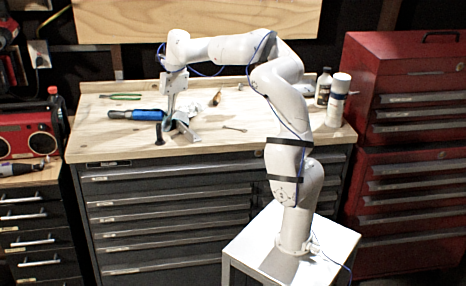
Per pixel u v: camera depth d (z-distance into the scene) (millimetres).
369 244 1842
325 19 1890
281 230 1311
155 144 1447
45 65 1680
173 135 1505
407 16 1957
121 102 1706
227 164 1503
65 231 1588
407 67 1489
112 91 1778
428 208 1834
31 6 1537
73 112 1913
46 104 1471
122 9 1609
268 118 1639
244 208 1628
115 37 1663
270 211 1467
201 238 1675
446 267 2110
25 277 1681
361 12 1904
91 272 1932
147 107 1678
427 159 1663
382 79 1497
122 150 1412
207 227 1694
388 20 1861
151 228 1597
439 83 1554
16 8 1532
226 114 1653
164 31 1686
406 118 1618
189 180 1544
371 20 1935
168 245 1662
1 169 1416
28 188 1451
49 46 1704
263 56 1154
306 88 1865
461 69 1535
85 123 1553
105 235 1572
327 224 1422
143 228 1595
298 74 1145
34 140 1484
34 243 1536
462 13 2002
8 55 1589
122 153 1410
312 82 1892
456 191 1767
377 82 1503
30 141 1484
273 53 1187
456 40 1634
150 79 1894
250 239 1350
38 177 1449
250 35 1139
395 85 1522
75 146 1421
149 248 1699
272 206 1490
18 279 1679
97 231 1573
